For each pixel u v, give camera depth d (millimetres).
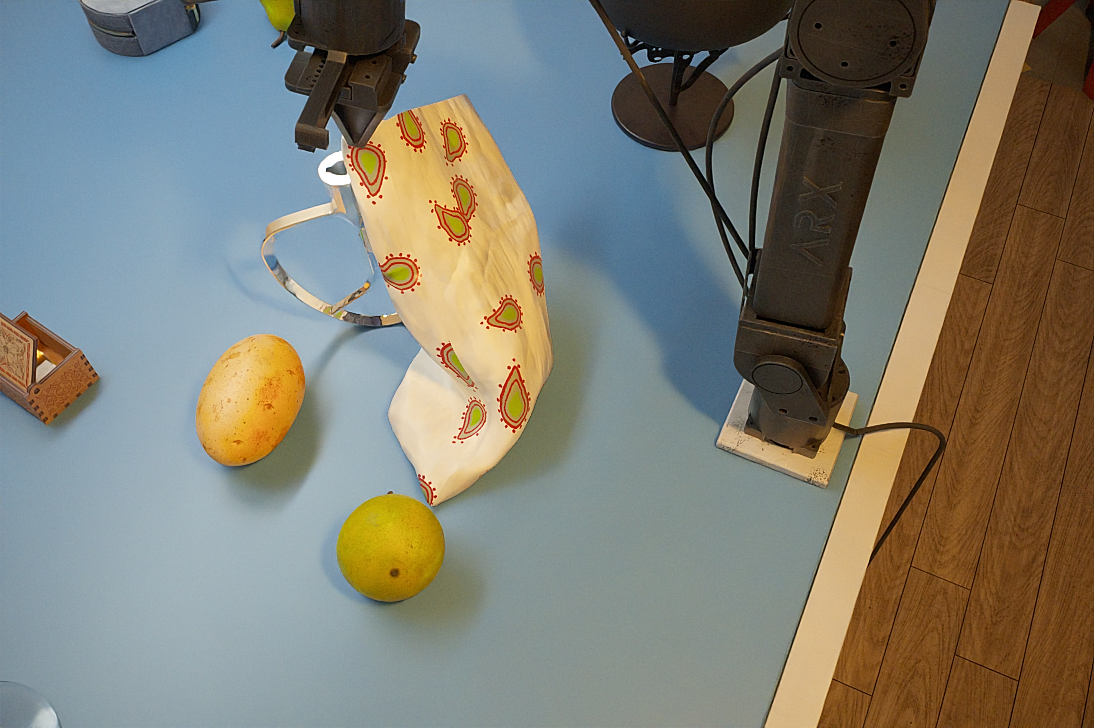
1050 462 1631
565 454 752
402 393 758
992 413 1682
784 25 1018
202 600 691
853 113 487
